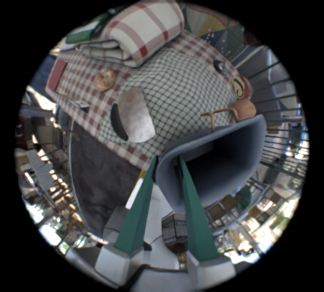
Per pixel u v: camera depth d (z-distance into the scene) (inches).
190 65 5.25
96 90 5.67
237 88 5.35
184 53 4.73
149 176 2.06
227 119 7.09
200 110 6.89
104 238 20.43
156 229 8.81
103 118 6.77
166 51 4.58
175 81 5.98
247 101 4.03
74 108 5.88
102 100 6.15
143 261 3.44
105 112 6.60
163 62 5.14
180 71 5.44
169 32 2.58
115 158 38.80
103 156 38.30
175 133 7.53
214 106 6.72
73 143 34.87
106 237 21.45
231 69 4.89
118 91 5.85
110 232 25.04
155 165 2.60
